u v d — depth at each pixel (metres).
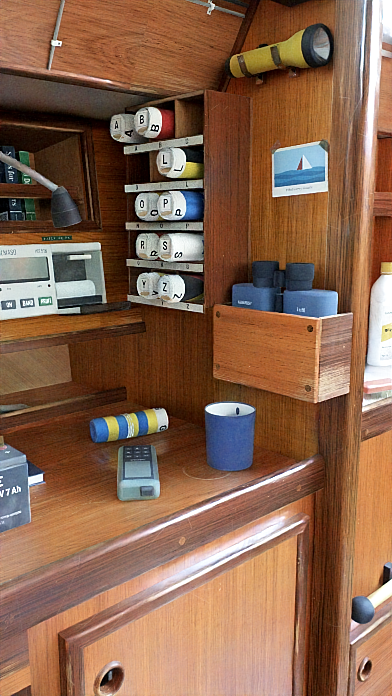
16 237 1.092
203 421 1.184
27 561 0.718
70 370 1.524
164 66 0.942
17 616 0.633
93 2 0.814
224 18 0.950
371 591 1.131
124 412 1.274
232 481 0.935
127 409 1.294
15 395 1.402
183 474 0.962
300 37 0.841
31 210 1.197
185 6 0.898
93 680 0.723
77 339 1.168
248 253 1.029
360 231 0.870
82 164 1.182
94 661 0.720
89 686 0.721
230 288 1.011
